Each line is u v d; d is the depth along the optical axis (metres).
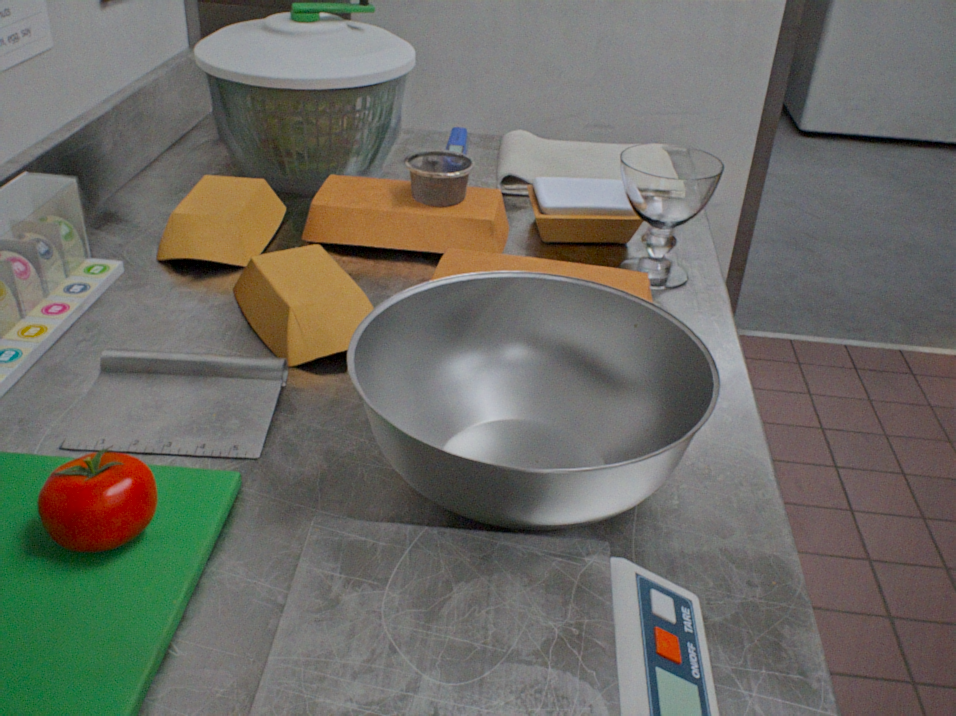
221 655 0.544
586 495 0.569
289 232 1.051
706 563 0.630
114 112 1.099
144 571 0.581
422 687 0.455
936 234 3.454
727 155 2.404
